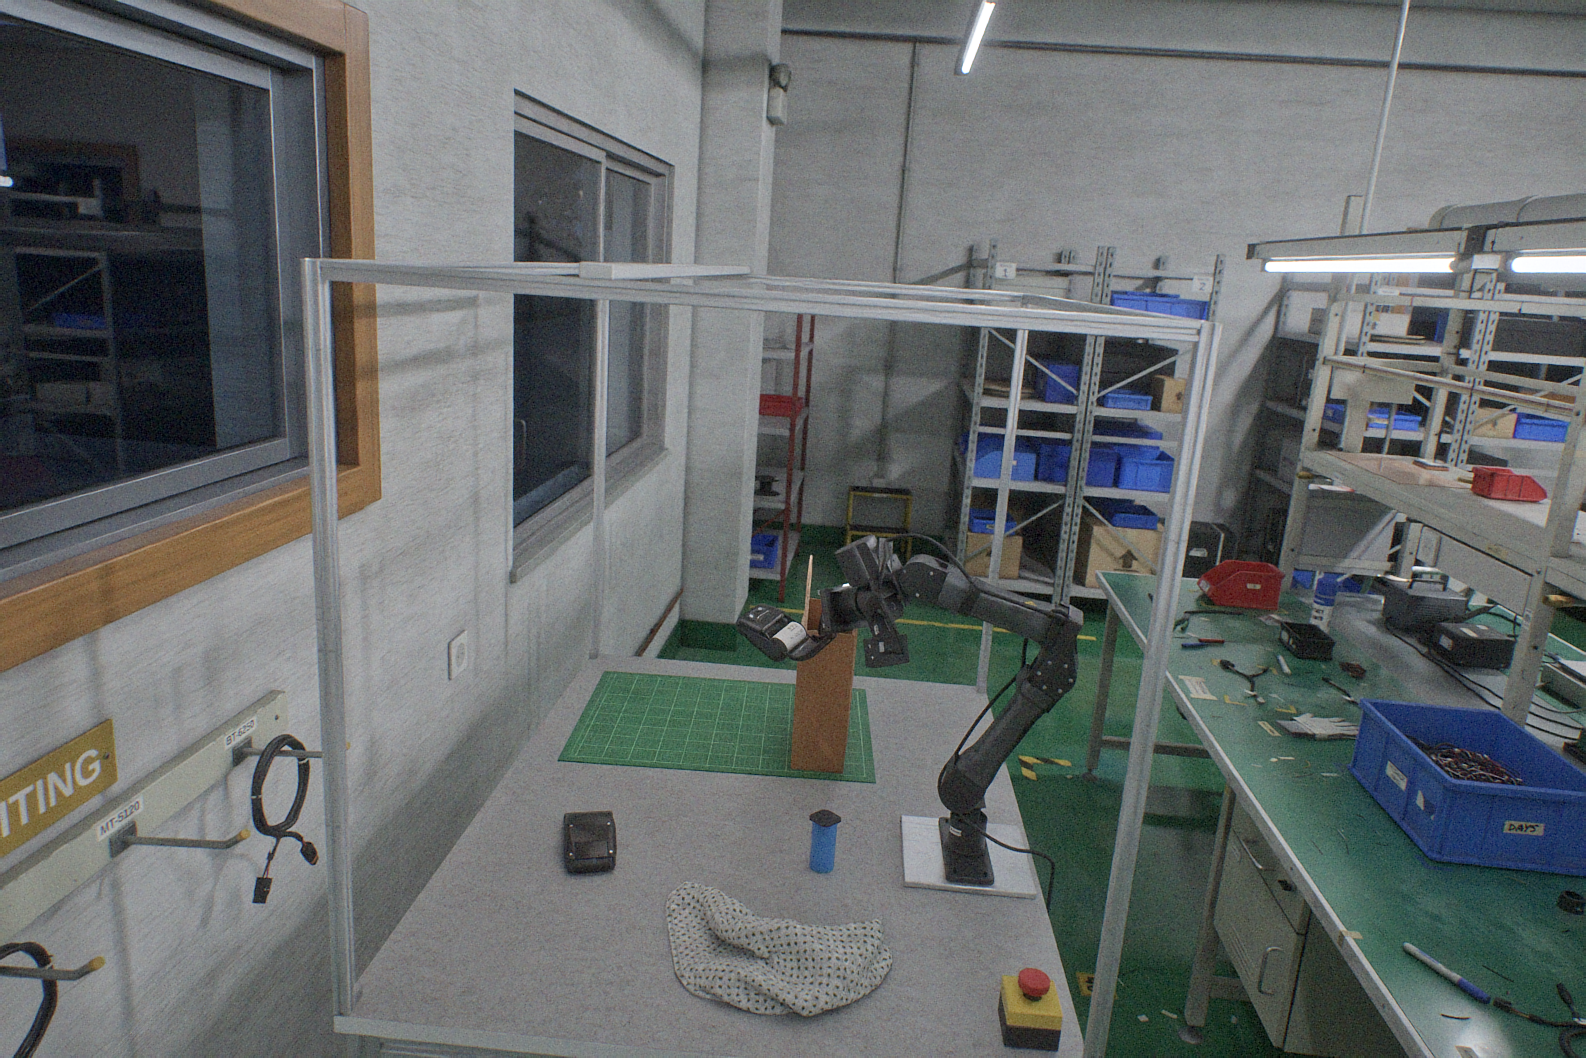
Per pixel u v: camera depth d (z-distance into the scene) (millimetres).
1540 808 1961
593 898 1575
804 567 6531
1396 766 2167
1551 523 2291
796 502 7018
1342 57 6045
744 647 5114
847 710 1979
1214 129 6271
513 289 1081
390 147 1793
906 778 2015
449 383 2122
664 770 1981
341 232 1664
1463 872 1971
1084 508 6191
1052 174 6407
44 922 1159
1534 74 6039
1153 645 1126
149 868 1328
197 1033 1460
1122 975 2876
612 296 1076
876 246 6592
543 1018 1324
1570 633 6264
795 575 6351
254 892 1434
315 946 1771
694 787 1925
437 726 2212
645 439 4293
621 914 1542
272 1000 1649
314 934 1764
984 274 5746
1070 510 5646
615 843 1670
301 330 1677
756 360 4960
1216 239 6413
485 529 2391
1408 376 2990
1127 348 5857
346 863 1267
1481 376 3336
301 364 1690
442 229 2028
